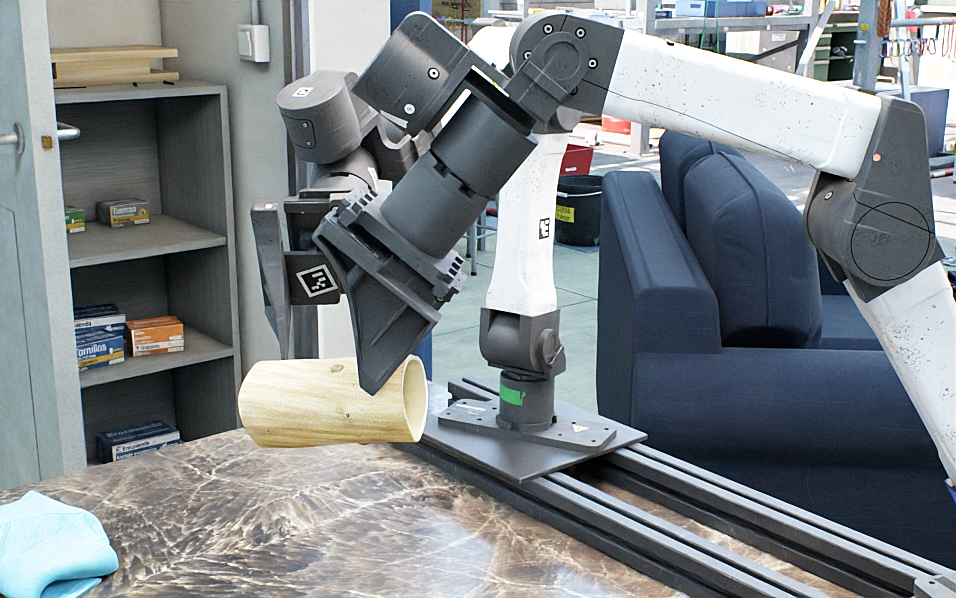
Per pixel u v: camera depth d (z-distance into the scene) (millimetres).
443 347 4279
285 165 2607
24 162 1873
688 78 783
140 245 2703
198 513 1261
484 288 5062
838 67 12623
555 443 1322
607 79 772
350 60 2518
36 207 1862
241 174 2769
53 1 2783
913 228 800
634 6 10056
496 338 1306
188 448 1428
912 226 800
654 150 8898
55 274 1895
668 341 2152
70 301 1920
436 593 1107
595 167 8121
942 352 849
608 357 2860
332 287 965
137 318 3076
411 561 1165
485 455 1300
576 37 756
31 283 1948
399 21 2847
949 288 834
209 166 2803
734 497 1219
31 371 2031
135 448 2999
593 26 762
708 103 790
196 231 2849
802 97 791
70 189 2889
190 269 2978
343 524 1240
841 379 2108
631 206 2834
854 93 791
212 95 2731
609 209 2956
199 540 1202
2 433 2246
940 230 6291
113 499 1292
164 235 2804
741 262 2148
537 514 1254
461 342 4337
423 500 1297
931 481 2175
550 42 756
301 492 1314
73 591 1095
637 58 770
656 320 2142
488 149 784
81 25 2837
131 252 2652
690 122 792
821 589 1123
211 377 2991
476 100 787
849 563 1115
